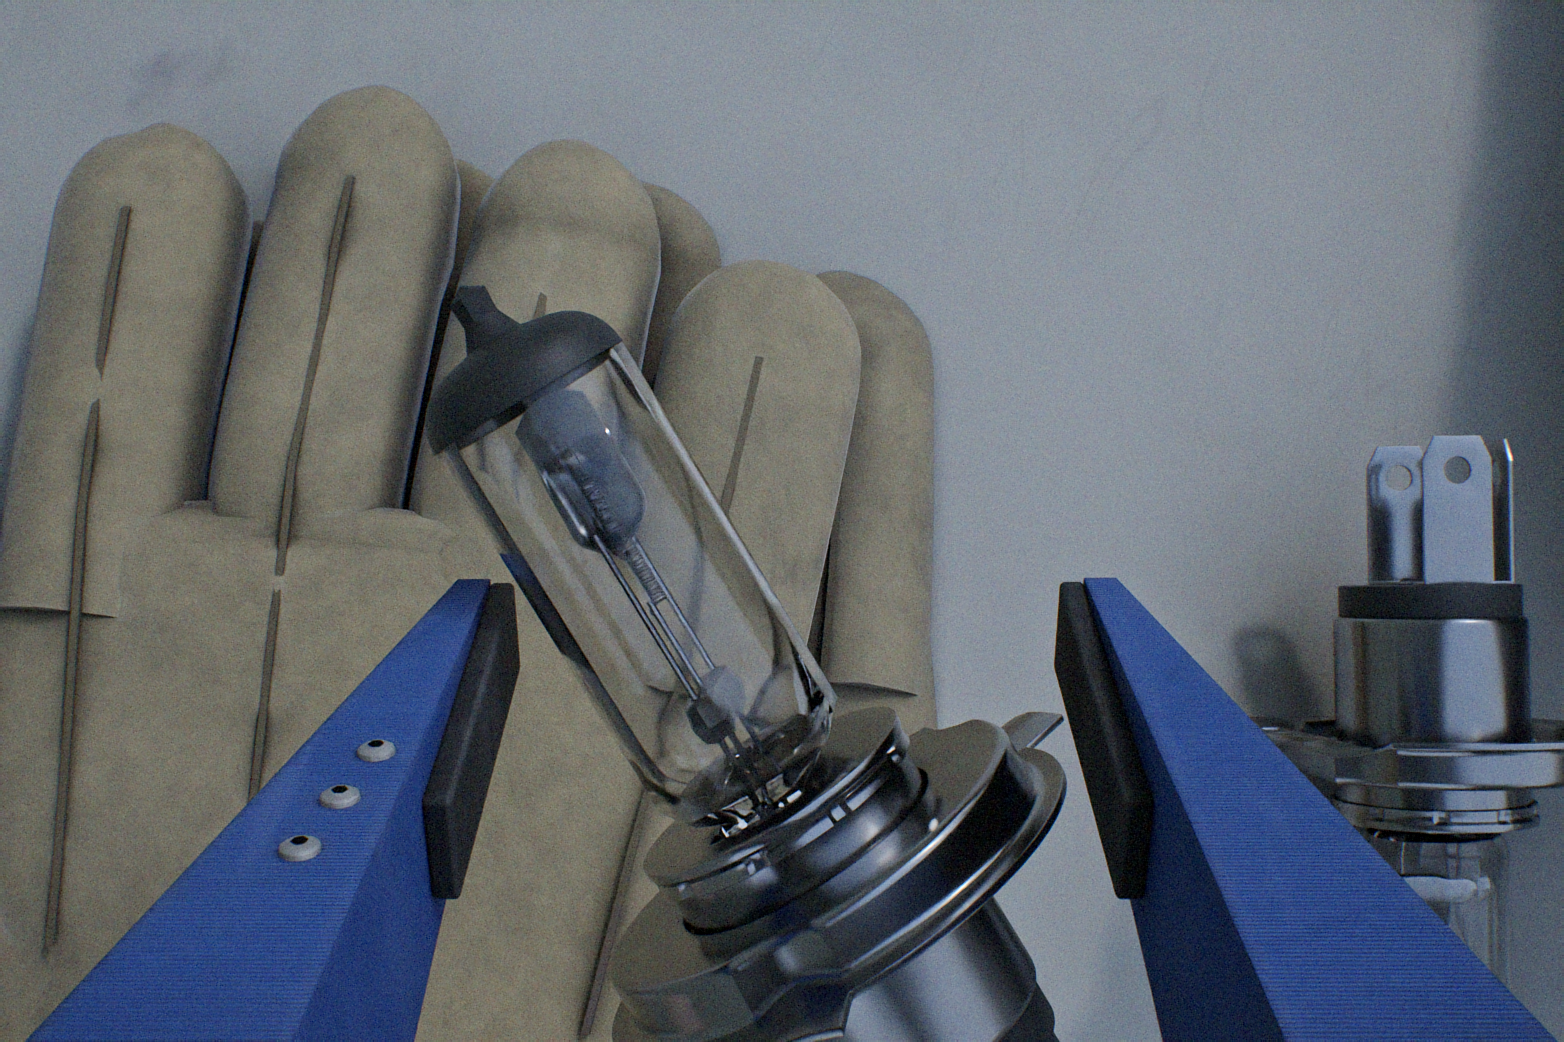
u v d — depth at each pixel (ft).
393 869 0.367
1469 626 0.682
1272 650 0.798
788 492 0.733
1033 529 0.815
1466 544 0.690
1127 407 0.830
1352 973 0.307
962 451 0.826
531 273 0.769
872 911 0.420
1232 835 0.353
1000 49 0.882
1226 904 0.329
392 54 0.887
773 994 0.427
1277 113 0.870
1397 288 0.844
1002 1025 0.458
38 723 0.716
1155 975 0.392
